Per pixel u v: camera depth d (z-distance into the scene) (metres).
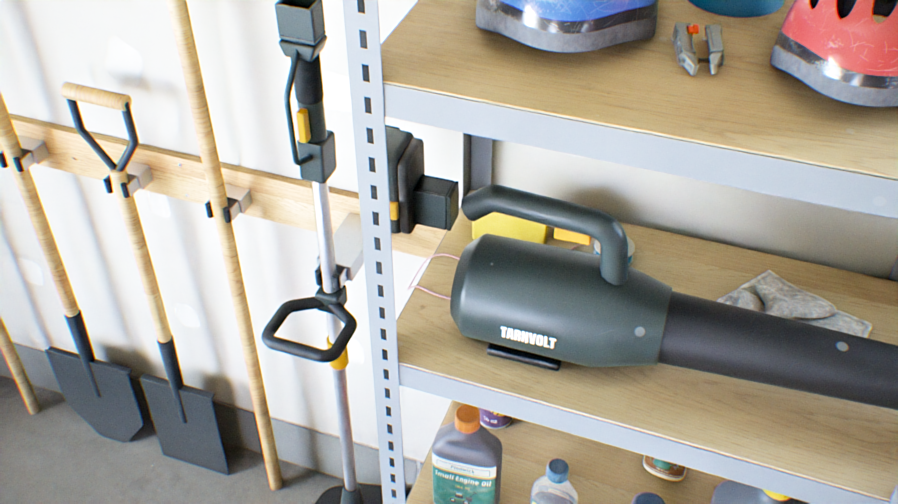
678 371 1.227
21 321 2.281
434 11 1.081
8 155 1.774
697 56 1.003
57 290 1.997
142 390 2.285
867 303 1.326
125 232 1.934
